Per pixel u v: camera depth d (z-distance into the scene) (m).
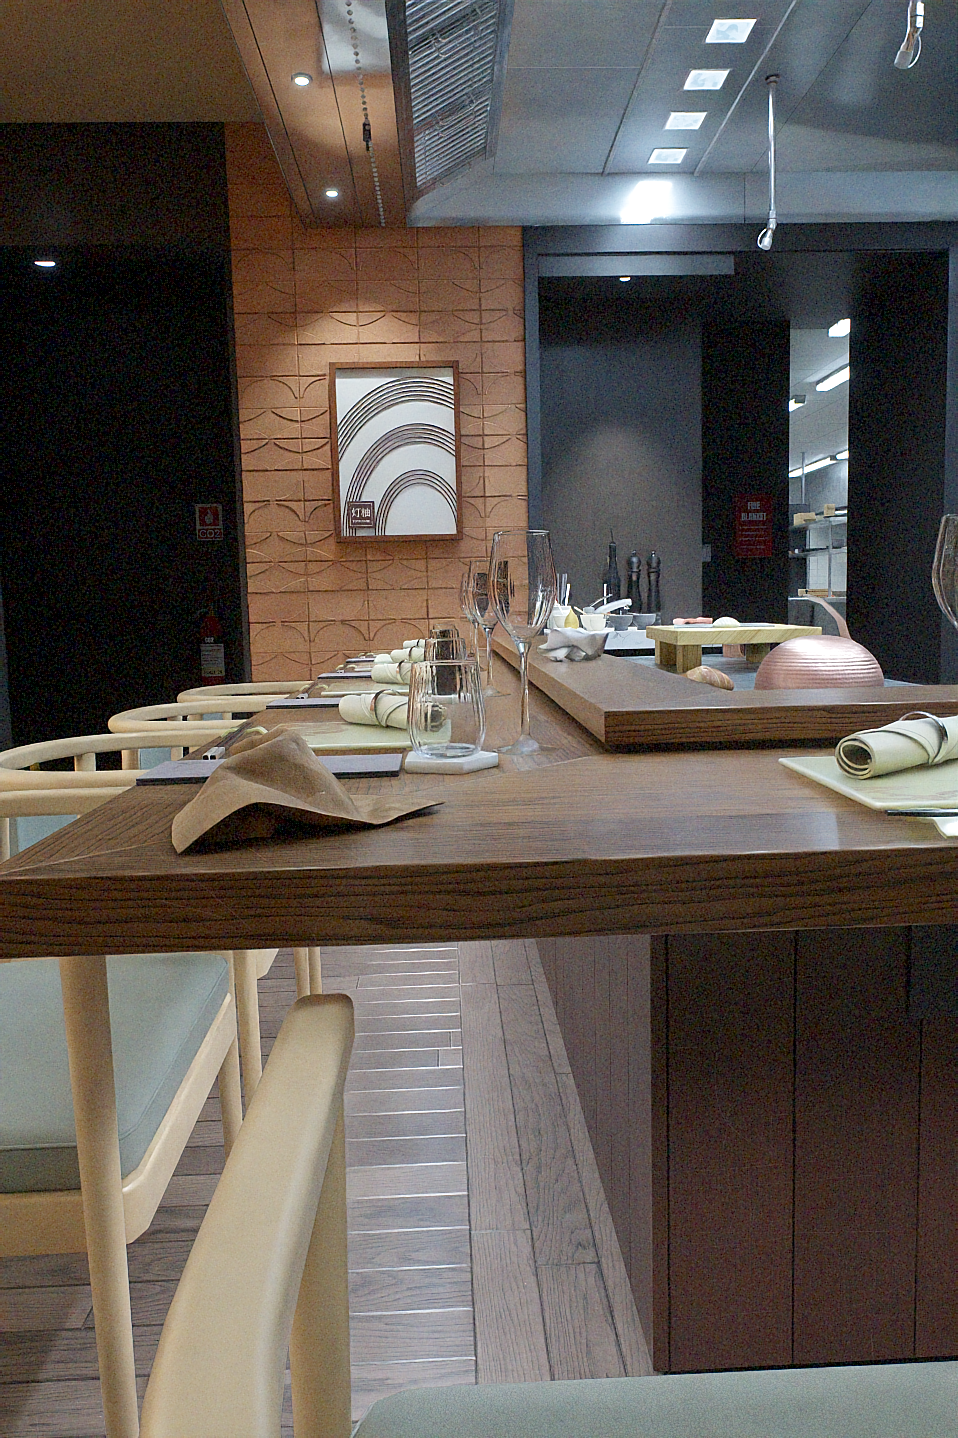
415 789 0.867
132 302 5.056
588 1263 1.433
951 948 1.124
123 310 5.058
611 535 3.836
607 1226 1.515
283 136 2.667
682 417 3.906
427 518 3.406
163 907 0.613
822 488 13.728
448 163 3.051
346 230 3.331
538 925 0.624
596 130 3.028
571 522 3.929
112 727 2.334
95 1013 0.895
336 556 3.437
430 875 0.618
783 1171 1.150
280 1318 0.357
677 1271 1.157
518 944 2.780
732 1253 1.158
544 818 0.738
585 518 3.930
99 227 3.294
